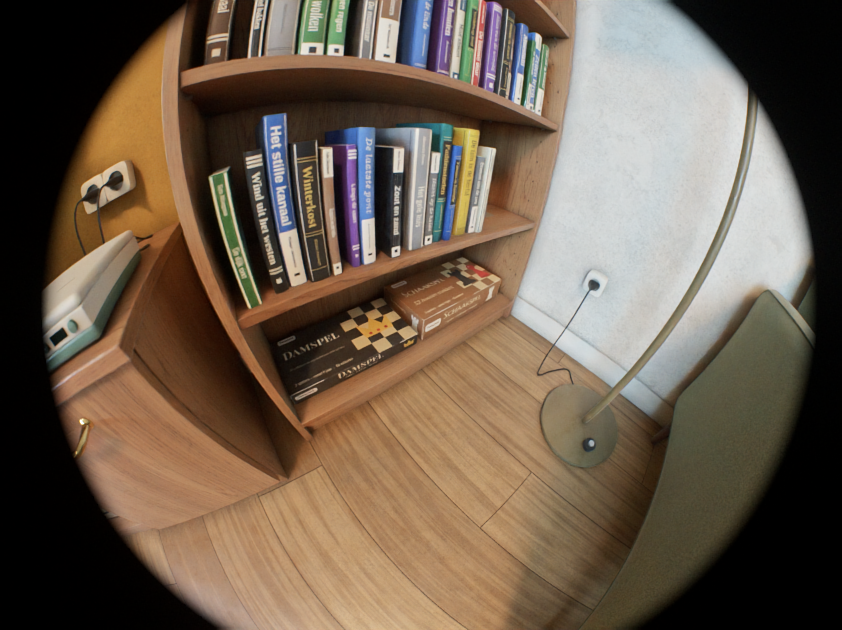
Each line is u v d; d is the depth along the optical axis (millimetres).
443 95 342
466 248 967
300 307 625
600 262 613
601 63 330
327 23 143
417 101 428
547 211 690
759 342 167
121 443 94
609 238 565
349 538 332
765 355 138
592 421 560
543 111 507
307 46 147
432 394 651
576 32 312
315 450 482
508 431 570
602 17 225
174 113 92
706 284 361
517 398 653
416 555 319
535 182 636
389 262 405
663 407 520
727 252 288
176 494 172
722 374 266
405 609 213
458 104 424
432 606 223
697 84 164
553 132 520
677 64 172
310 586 220
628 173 446
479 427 578
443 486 452
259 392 573
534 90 400
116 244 117
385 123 494
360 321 666
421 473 474
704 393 309
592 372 733
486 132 678
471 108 455
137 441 115
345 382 556
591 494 407
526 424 586
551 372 733
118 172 146
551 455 509
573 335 758
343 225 359
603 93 382
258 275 348
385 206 372
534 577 262
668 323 327
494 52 288
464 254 988
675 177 346
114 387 90
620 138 417
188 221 162
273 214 260
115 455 84
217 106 194
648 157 382
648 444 489
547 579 252
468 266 884
